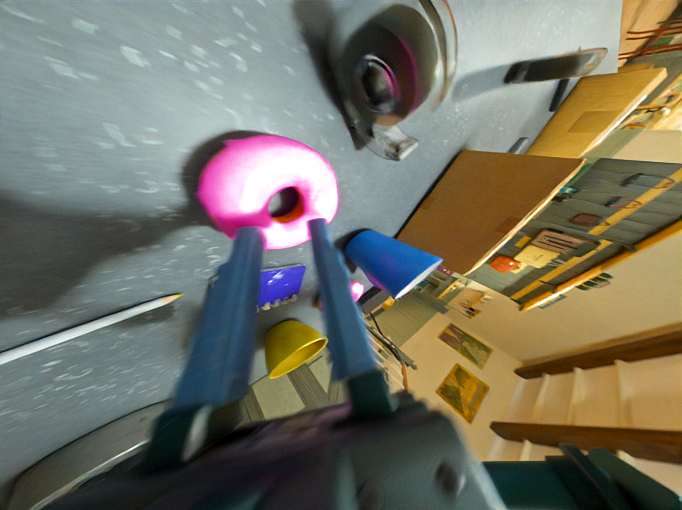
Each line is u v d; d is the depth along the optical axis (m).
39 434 0.169
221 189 0.099
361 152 0.176
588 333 2.561
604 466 0.138
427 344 3.727
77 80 0.072
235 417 0.056
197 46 0.083
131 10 0.069
